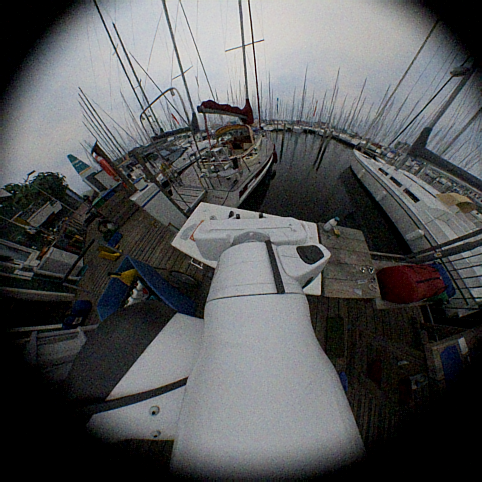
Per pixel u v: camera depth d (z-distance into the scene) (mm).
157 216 830
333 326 478
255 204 3098
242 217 765
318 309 633
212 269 1017
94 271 767
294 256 73
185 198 1989
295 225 153
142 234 1390
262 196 3330
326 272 436
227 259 71
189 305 484
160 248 1202
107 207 1201
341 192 3241
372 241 1756
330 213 2601
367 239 1832
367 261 406
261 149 4060
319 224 657
